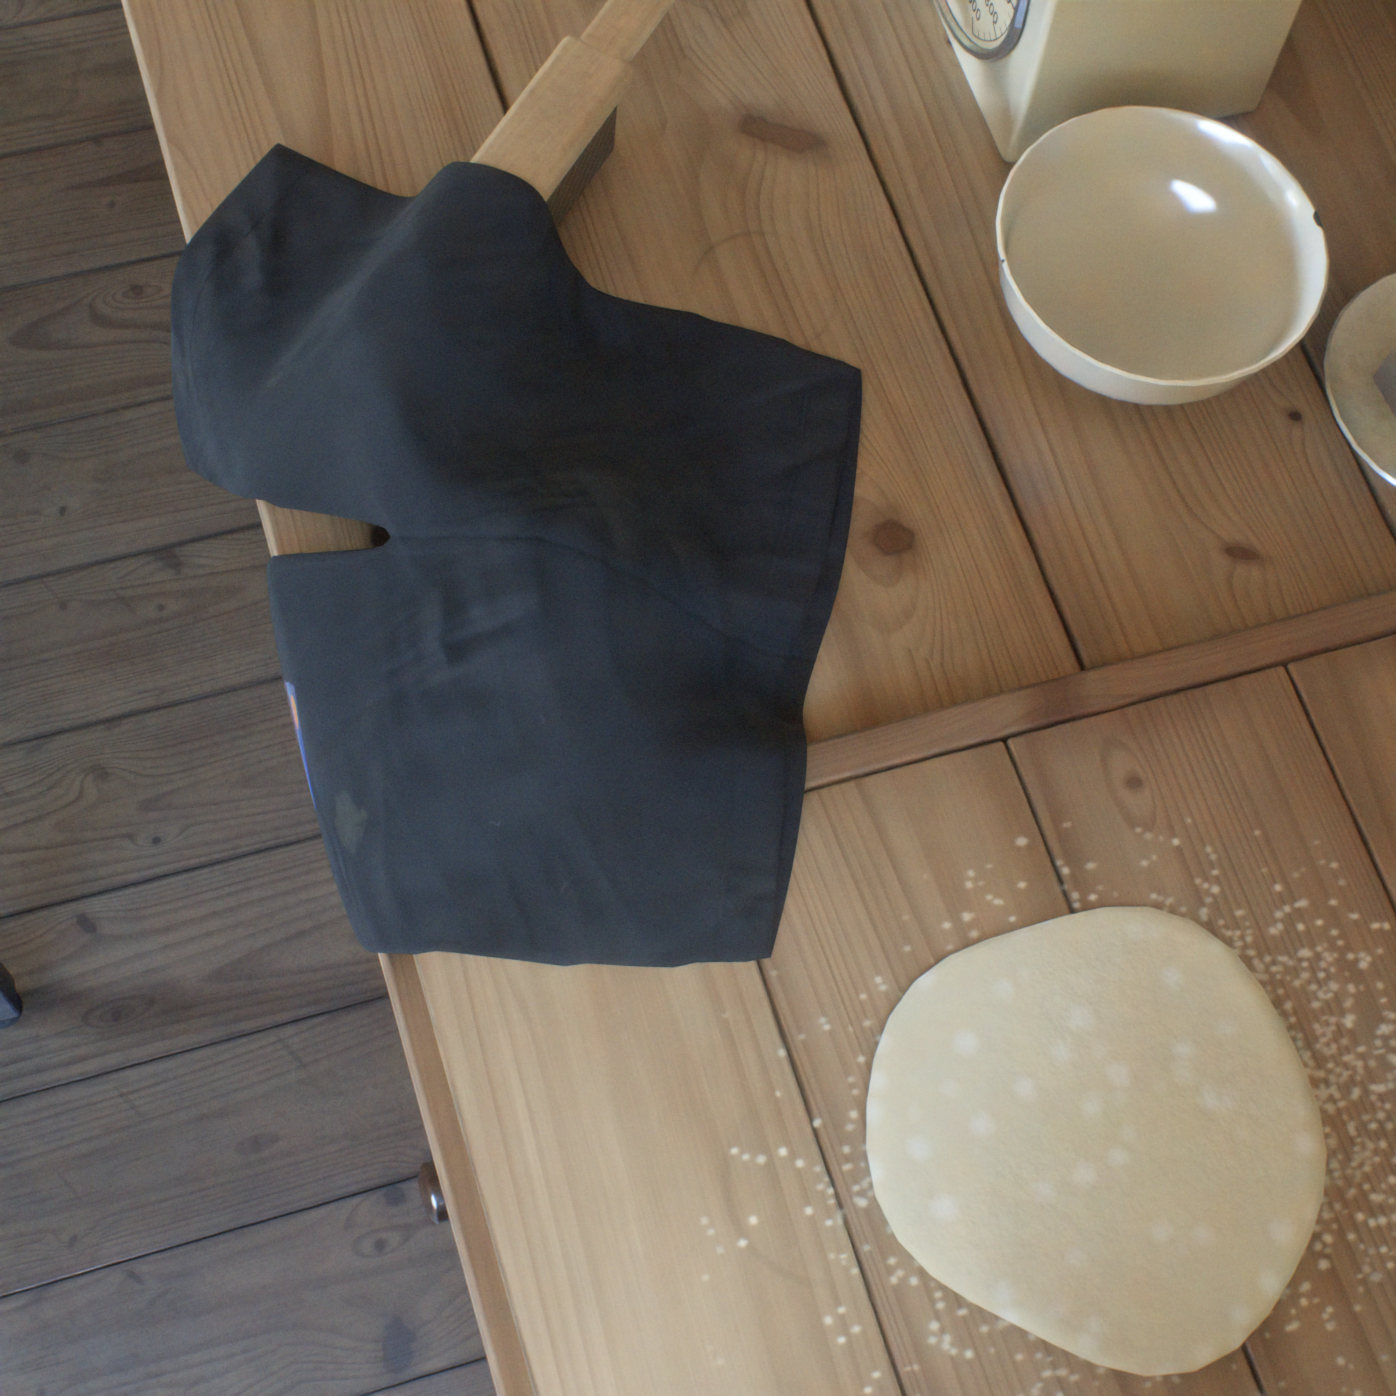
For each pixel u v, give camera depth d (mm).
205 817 1726
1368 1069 840
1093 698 893
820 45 1042
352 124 1005
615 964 833
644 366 960
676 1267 792
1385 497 967
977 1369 785
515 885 840
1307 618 915
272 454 923
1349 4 1075
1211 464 966
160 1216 1603
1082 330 984
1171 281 998
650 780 862
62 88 1988
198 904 1697
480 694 845
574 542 861
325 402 909
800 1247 798
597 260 985
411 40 1026
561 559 856
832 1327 787
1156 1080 829
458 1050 817
